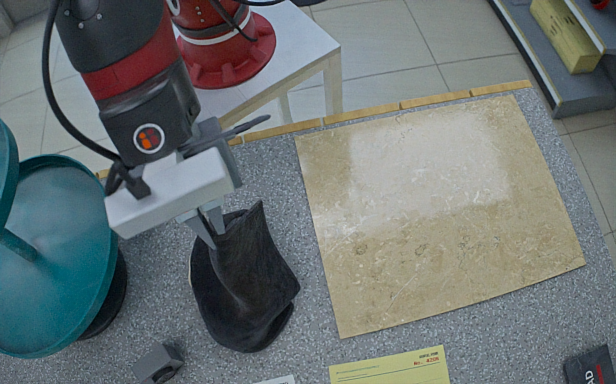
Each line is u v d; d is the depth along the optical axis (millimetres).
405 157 642
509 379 501
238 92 814
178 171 309
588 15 1447
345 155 649
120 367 537
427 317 546
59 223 501
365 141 657
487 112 668
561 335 518
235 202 631
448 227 593
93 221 499
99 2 283
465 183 619
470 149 641
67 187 522
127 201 303
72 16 284
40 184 527
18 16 2310
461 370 513
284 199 629
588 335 512
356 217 607
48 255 483
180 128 335
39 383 525
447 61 1930
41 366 537
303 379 523
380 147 651
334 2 2133
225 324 508
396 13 2077
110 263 461
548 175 615
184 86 358
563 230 577
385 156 644
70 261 478
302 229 608
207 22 719
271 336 544
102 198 511
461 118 665
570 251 563
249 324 497
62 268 475
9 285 468
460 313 545
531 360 509
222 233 448
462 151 641
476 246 578
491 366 511
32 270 475
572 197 601
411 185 622
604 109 1766
